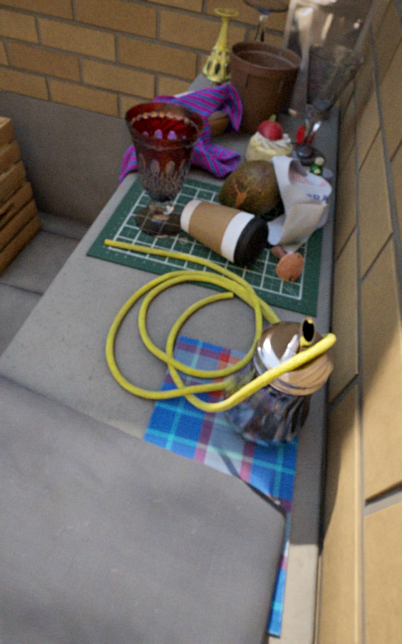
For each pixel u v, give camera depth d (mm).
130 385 371
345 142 692
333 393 389
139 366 394
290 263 474
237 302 464
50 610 251
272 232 525
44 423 332
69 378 375
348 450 314
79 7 959
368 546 242
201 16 917
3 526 281
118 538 287
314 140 745
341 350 401
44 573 263
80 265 468
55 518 293
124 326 421
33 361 381
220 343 424
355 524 267
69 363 385
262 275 493
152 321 430
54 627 249
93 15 966
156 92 1079
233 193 519
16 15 1006
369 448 279
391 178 400
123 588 263
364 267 402
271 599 276
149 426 353
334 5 656
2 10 1004
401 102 425
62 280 450
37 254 1395
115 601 257
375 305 341
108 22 970
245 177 502
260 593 269
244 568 277
